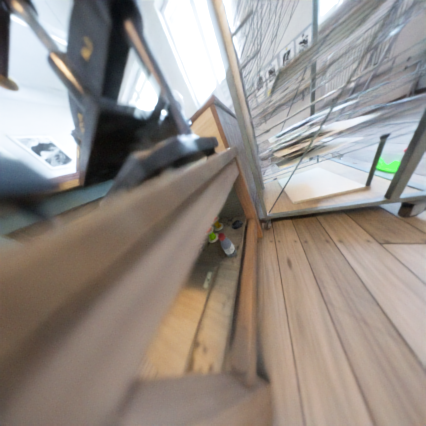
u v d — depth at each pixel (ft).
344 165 2.475
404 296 1.017
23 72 6.288
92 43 0.693
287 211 2.116
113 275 0.242
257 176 1.803
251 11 0.964
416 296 0.989
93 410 0.188
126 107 0.647
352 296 1.160
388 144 2.954
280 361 1.048
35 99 7.138
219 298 1.141
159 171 0.659
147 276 0.298
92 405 0.188
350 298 1.156
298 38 4.883
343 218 1.887
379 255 1.313
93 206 2.630
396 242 1.335
